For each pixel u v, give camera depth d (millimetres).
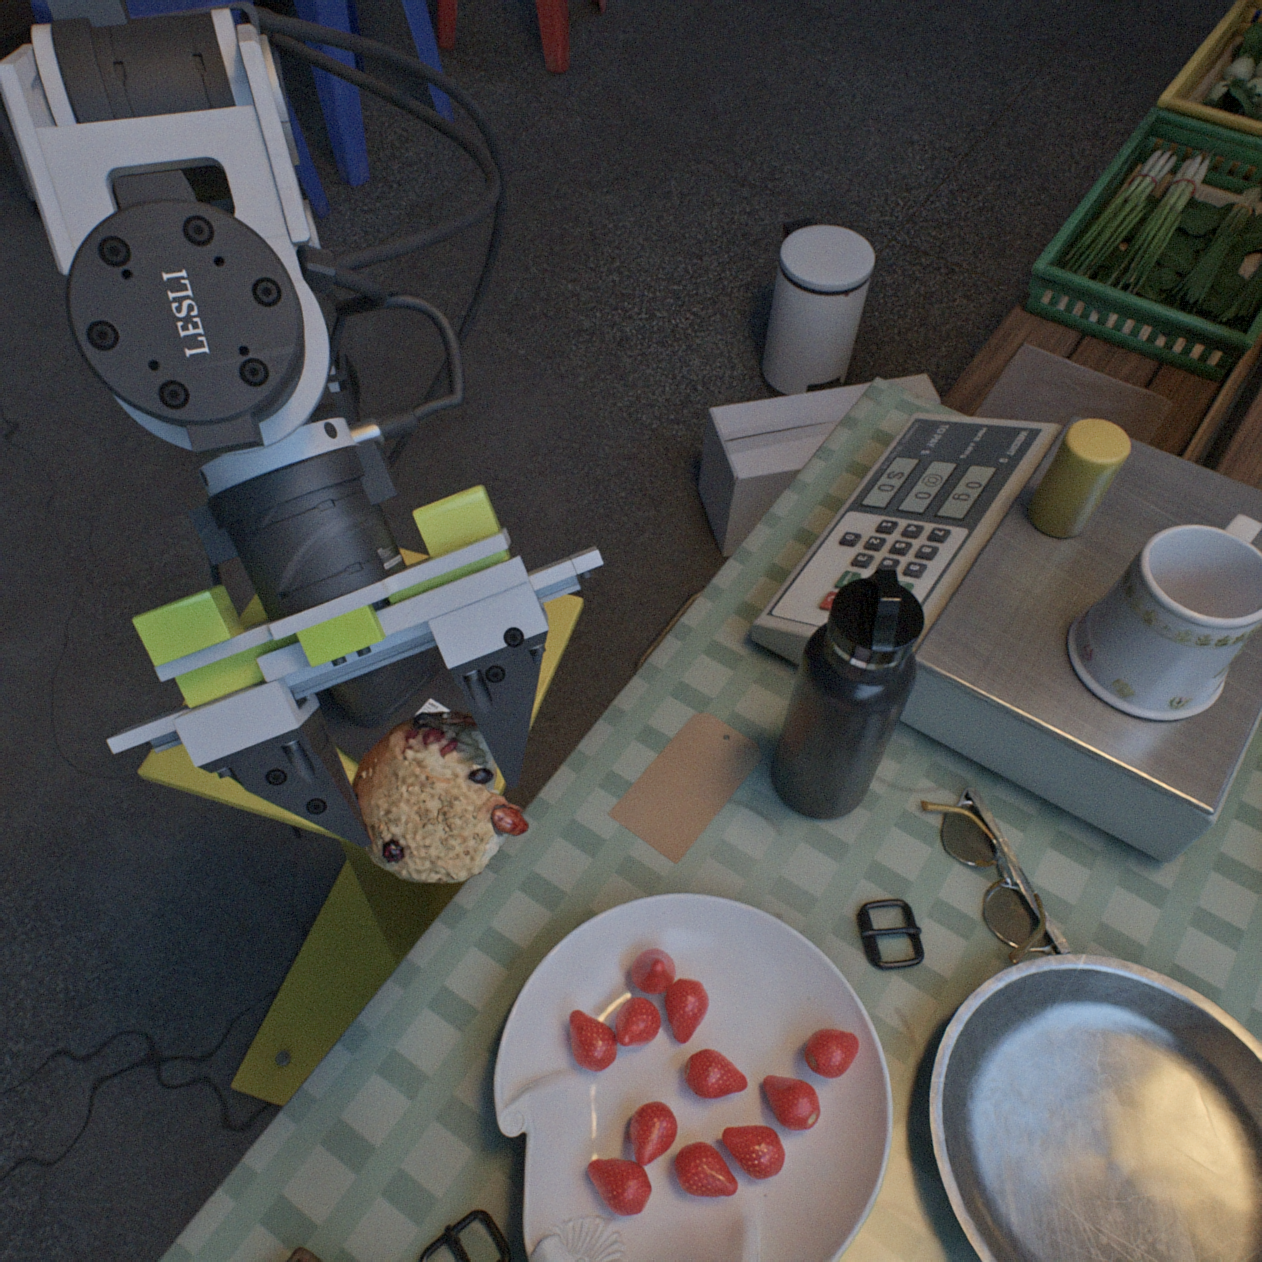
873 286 2385
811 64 2866
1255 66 1889
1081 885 794
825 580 883
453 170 2597
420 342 2267
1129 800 763
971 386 1490
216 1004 1510
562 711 1776
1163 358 1509
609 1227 655
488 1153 689
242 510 401
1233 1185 687
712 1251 638
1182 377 1500
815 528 979
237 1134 1421
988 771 844
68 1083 1455
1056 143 2678
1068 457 792
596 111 2741
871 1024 692
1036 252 2451
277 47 539
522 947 761
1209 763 739
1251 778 845
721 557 1961
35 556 1938
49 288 2330
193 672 426
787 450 1826
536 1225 629
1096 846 811
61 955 1547
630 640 1857
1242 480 1125
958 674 776
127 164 355
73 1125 1427
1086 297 1509
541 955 758
